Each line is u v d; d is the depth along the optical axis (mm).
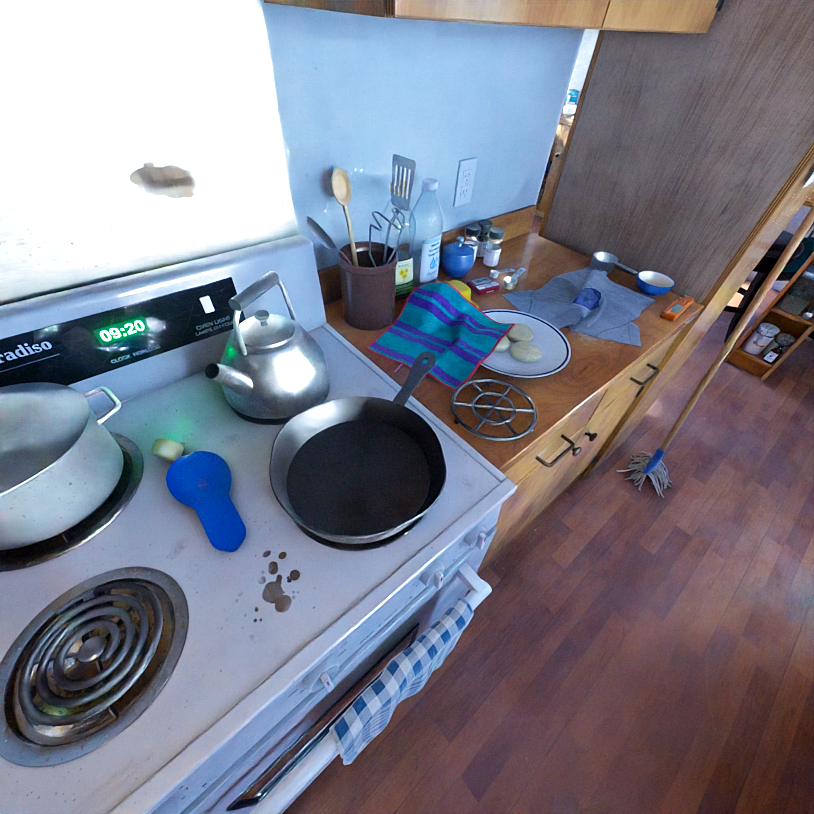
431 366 726
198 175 669
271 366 635
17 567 505
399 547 553
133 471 613
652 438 1967
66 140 548
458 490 624
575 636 1313
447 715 1147
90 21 504
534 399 790
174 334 712
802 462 1915
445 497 614
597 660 1268
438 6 465
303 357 665
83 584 495
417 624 758
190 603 487
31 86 502
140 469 616
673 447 1933
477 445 697
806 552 1582
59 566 510
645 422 2043
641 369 1098
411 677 599
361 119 799
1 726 400
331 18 669
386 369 829
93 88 537
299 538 553
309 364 676
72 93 527
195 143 642
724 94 913
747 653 1312
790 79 833
